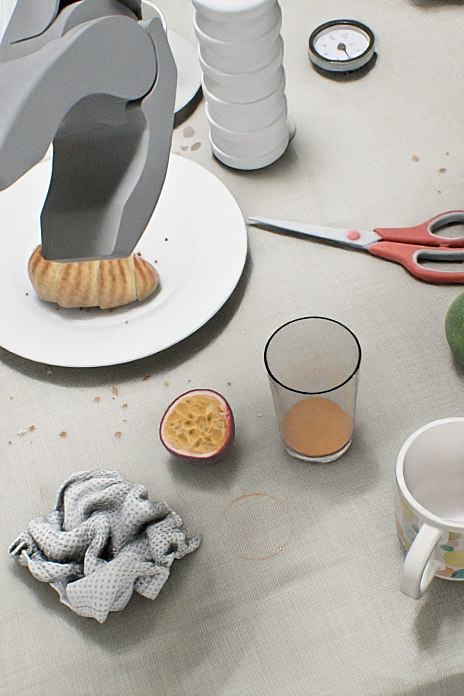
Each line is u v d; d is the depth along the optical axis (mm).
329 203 1108
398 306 1032
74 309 1049
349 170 1130
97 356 1002
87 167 691
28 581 910
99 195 672
